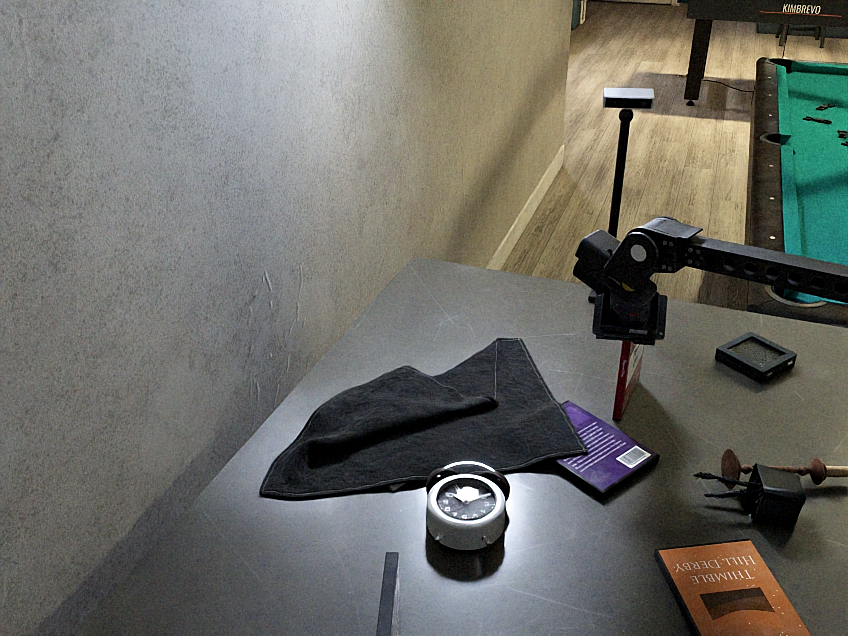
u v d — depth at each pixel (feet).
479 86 10.087
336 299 6.986
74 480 4.194
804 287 3.299
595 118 19.113
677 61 23.597
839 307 6.446
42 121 3.613
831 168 9.385
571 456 4.282
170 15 4.320
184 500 5.216
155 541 4.980
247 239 5.434
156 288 4.585
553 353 5.197
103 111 3.963
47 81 3.603
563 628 3.426
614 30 27.124
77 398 4.116
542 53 13.247
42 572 4.079
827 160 9.606
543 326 5.475
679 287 12.178
